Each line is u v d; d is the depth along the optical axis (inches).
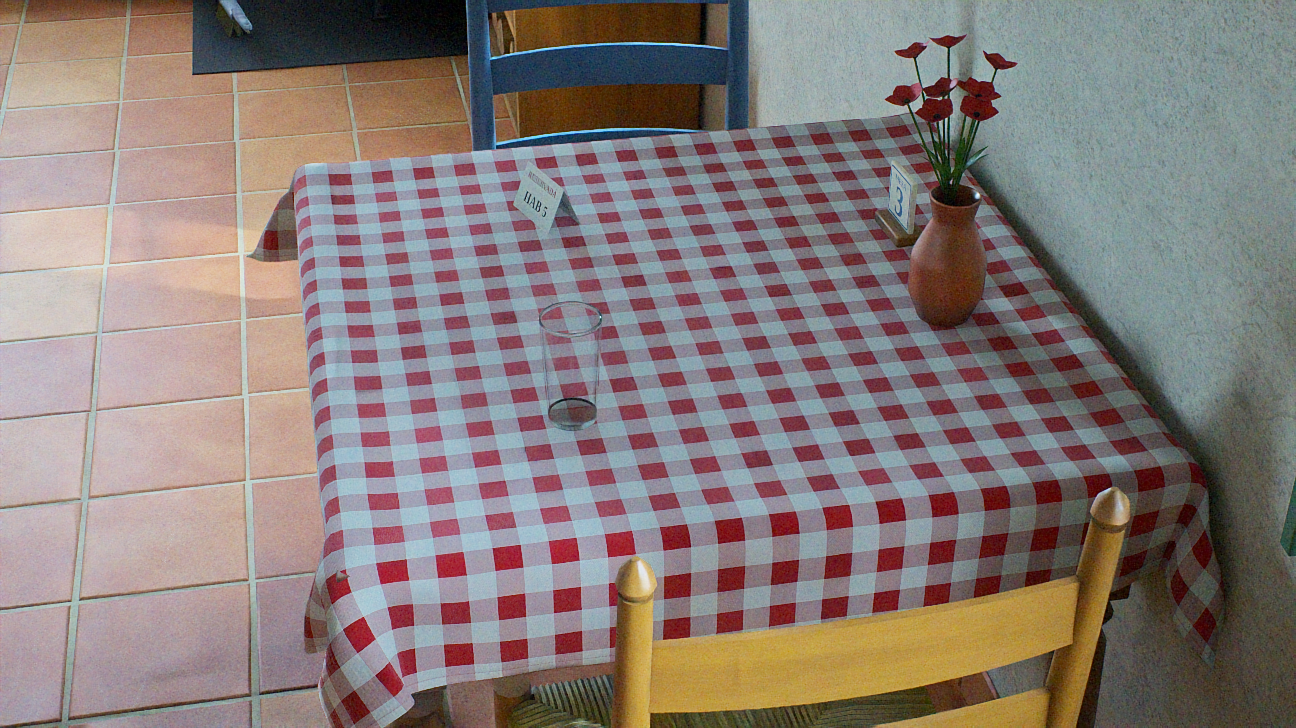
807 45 117.82
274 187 150.64
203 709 99.28
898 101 71.90
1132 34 72.44
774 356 74.21
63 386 125.74
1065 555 68.09
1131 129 73.39
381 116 162.17
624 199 85.62
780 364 73.71
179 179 151.80
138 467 117.86
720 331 75.81
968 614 53.72
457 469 67.62
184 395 124.84
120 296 135.88
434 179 87.23
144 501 114.83
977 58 88.92
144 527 112.62
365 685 62.64
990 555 67.32
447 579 62.96
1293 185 61.67
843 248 81.75
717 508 65.43
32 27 178.66
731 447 68.85
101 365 127.96
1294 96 61.06
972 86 71.96
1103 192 76.58
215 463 118.26
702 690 53.30
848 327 76.11
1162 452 68.21
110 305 134.79
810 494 66.18
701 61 101.37
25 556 110.26
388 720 62.80
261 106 163.83
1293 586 64.36
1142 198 73.05
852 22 107.89
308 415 122.88
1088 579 54.61
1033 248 84.64
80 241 142.93
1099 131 76.35
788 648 52.75
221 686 100.81
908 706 74.00
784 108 125.05
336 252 81.03
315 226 82.92
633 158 89.15
